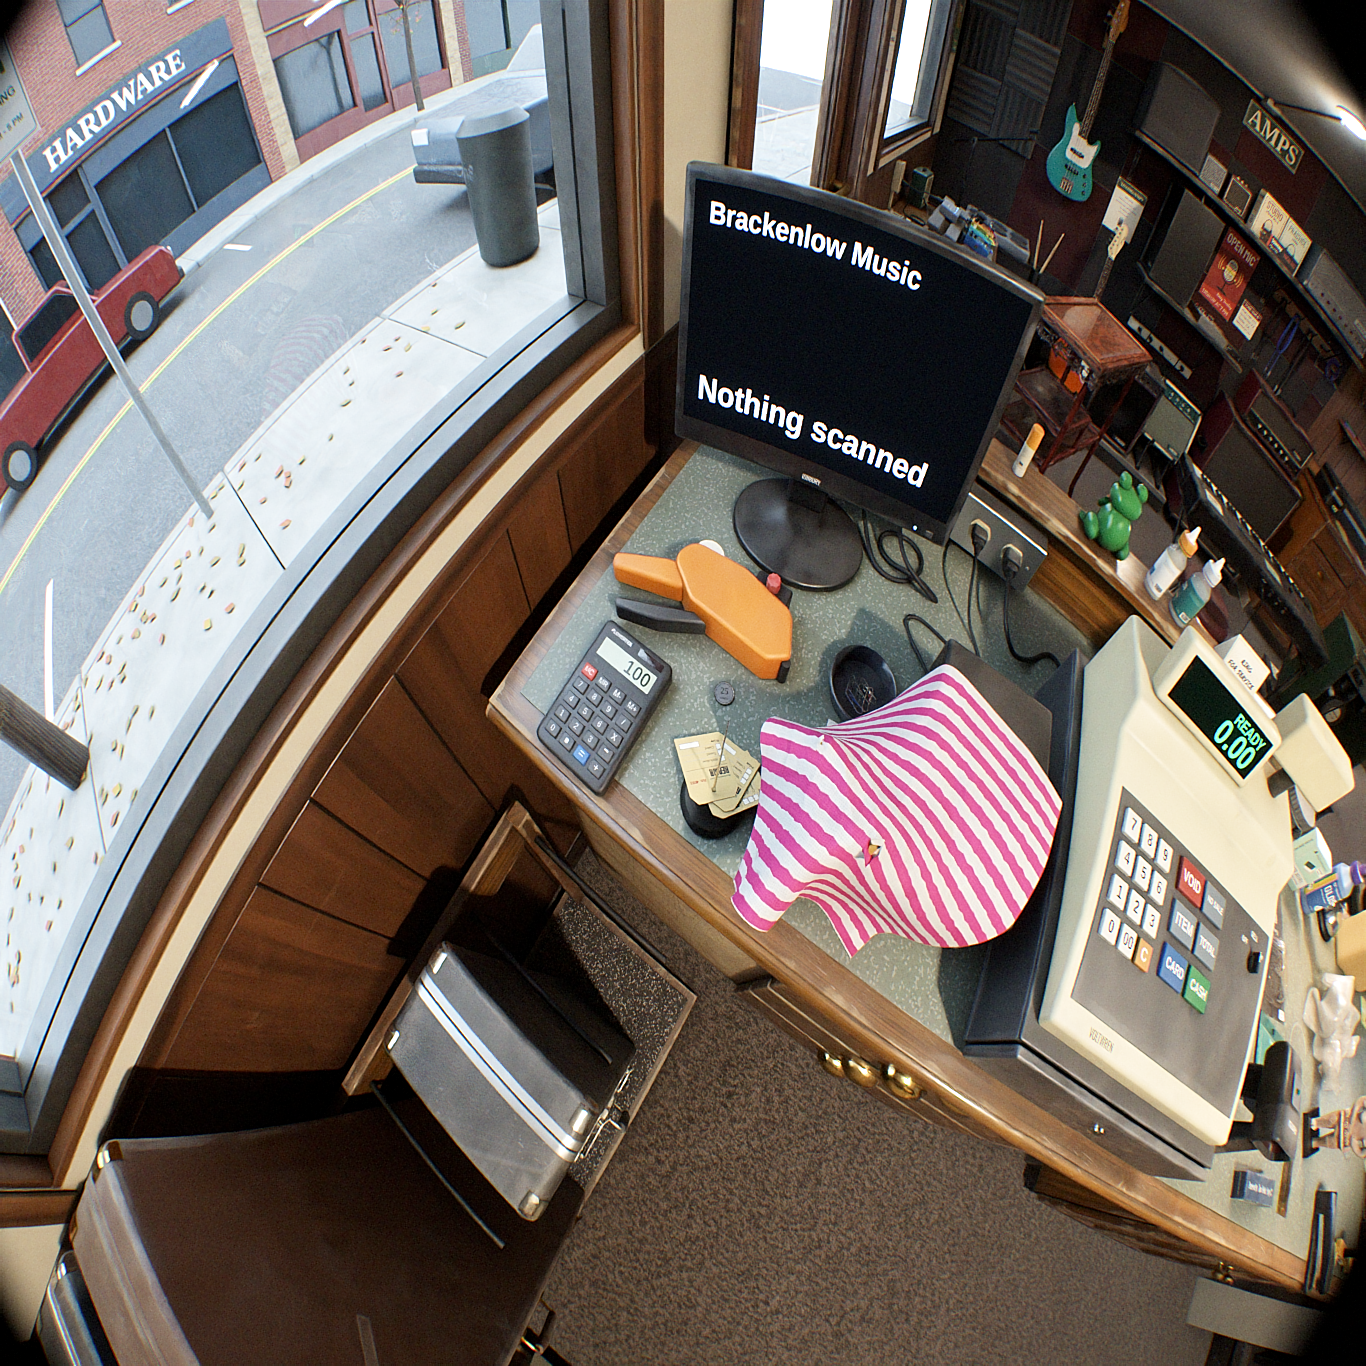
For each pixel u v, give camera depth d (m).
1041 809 0.354
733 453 0.609
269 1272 0.236
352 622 0.423
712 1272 0.912
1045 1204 0.815
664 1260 0.927
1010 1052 0.308
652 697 0.534
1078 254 1.982
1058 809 0.357
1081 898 0.315
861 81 0.940
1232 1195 0.227
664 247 0.600
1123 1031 0.266
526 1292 0.509
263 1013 0.435
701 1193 1.005
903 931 0.404
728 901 0.464
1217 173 0.978
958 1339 0.748
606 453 0.709
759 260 0.437
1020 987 0.336
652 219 0.537
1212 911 0.264
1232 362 1.367
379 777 0.529
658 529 0.660
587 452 0.665
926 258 0.363
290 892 0.439
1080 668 0.451
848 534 0.645
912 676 0.567
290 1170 0.362
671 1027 1.151
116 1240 0.130
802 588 0.614
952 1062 0.386
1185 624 0.445
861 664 0.569
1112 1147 0.291
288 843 0.419
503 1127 0.430
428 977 0.492
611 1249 0.938
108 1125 0.218
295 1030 0.500
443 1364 0.303
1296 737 0.220
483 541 0.548
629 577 0.596
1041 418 1.550
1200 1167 0.210
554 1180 0.414
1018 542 0.572
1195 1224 0.236
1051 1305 0.727
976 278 0.350
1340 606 1.166
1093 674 0.421
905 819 0.349
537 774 0.936
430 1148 0.655
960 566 0.646
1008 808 0.355
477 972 0.535
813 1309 0.850
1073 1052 0.289
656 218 0.542
